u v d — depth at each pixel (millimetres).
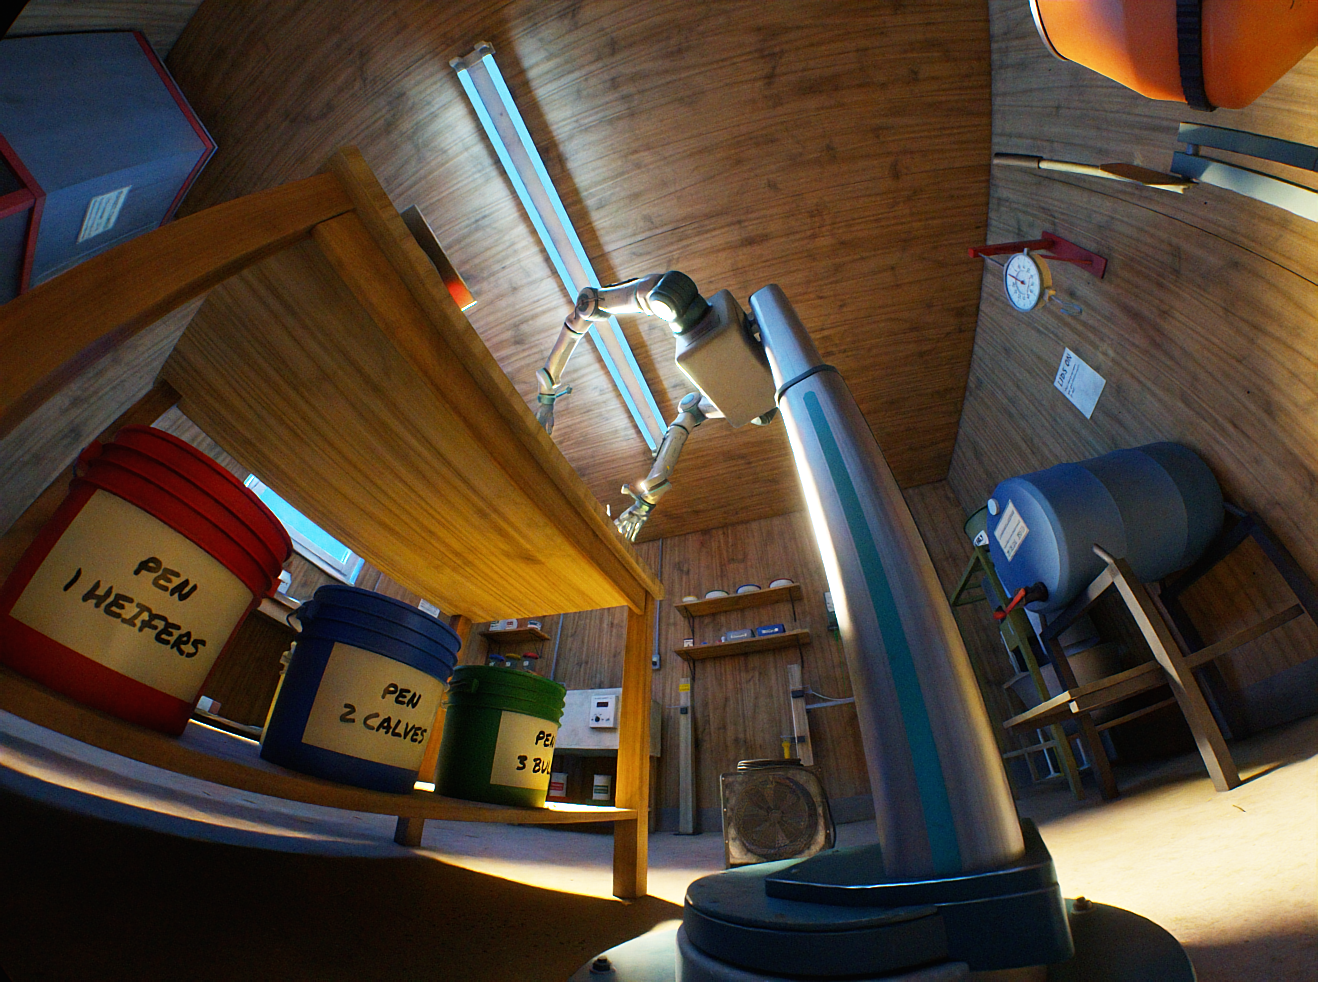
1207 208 546
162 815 321
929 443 2822
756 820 933
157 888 156
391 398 620
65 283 97
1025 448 1897
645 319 2092
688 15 1005
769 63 1151
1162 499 793
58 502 286
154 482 196
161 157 643
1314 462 444
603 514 924
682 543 3590
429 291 484
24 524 226
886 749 268
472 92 1096
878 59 1098
